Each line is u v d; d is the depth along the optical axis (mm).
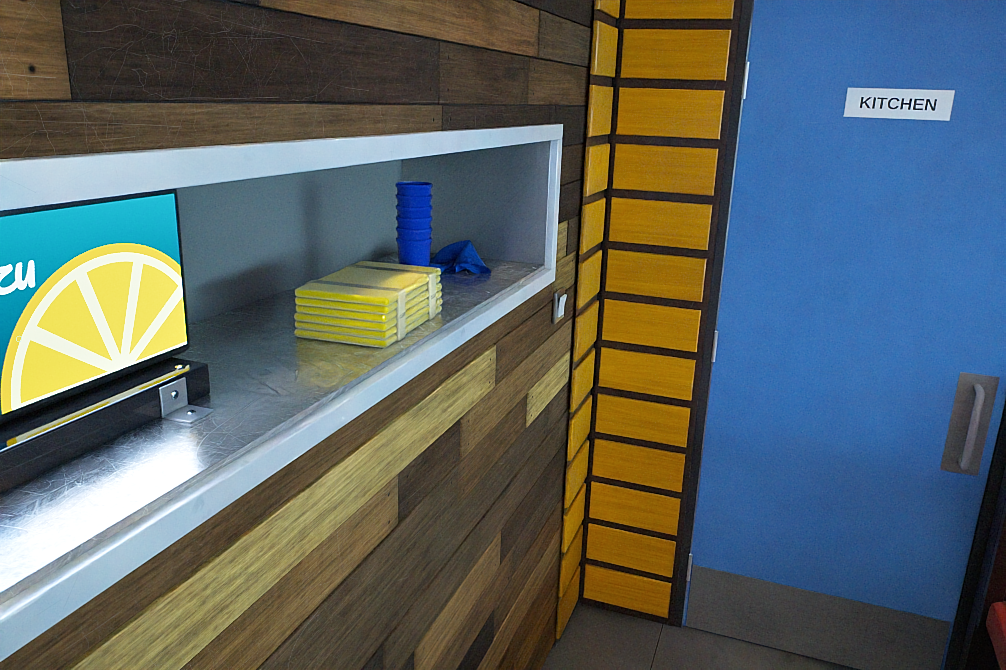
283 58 900
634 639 2692
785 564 2566
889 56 2097
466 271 1847
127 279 958
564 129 1982
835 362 2348
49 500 774
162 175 713
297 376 1132
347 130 1037
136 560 745
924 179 2143
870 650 2539
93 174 643
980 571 2359
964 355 2220
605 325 2556
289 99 920
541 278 1878
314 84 963
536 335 1988
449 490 1554
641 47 2296
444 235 2028
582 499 2687
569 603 2705
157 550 770
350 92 1041
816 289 2314
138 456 872
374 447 1223
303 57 935
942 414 2281
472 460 1666
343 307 1268
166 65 738
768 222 2313
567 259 2174
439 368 1434
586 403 2551
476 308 1548
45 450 823
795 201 2272
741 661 2604
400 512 1356
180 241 1036
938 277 2193
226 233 1422
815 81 2174
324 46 972
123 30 687
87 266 901
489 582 1876
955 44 2039
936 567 2399
